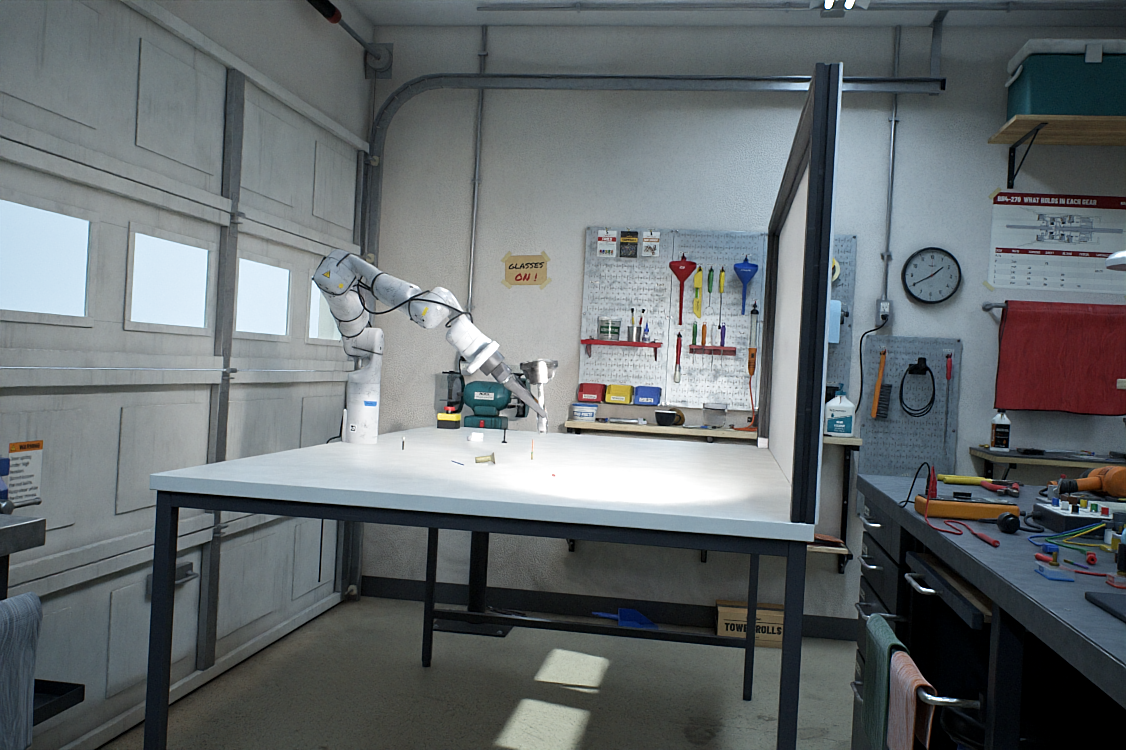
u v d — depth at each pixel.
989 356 4.261
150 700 1.870
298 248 3.875
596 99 4.525
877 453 4.310
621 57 4.509
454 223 4.622
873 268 4.336
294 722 3.033
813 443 1.671
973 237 4.274
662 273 4.455
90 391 2.667
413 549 4.642
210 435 3.295
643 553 4.480
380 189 4.571
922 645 2.073
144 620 2.974
